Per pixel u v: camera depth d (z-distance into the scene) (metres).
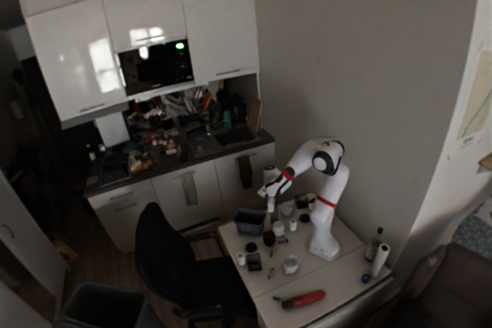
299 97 1.871
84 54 1.666
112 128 2.620
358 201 1.585
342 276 1.404
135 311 1.430
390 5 0.916
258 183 2.740
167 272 1.367
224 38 2.062
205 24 1.937
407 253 1.396
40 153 2.782
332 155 1.186
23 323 1.324
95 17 1.566
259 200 2.875
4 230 1.490
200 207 2.588
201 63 2.100
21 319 1.322
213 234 1.808
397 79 1.038
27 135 3.004
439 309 1.172
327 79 1.505
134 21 1.704
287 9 1.612
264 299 1.336
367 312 1.538
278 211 1.908
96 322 1.380
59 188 3.124
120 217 2.258
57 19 1.449
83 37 1.601
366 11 1.046
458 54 0.737
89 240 2.740
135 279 2.296
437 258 1.105
